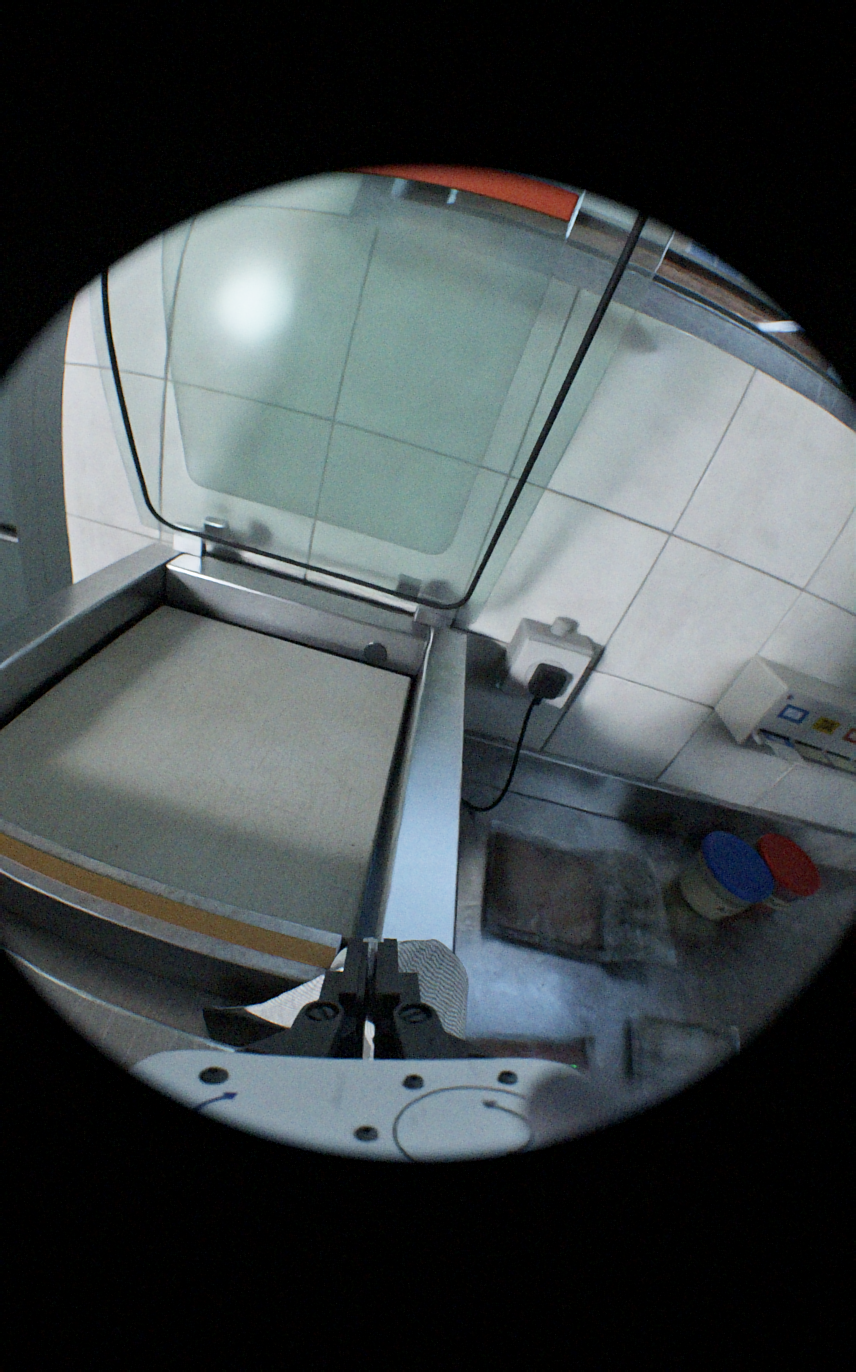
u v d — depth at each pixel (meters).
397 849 0.269
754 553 0.493
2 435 0.605
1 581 0.759
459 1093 0.072
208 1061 0.076
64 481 0.528
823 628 0.530
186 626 0.468
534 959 0.492
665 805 0.701
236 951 0.210
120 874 0.222
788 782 0.677
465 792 0.688
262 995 0.229
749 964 0.543
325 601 0.507
